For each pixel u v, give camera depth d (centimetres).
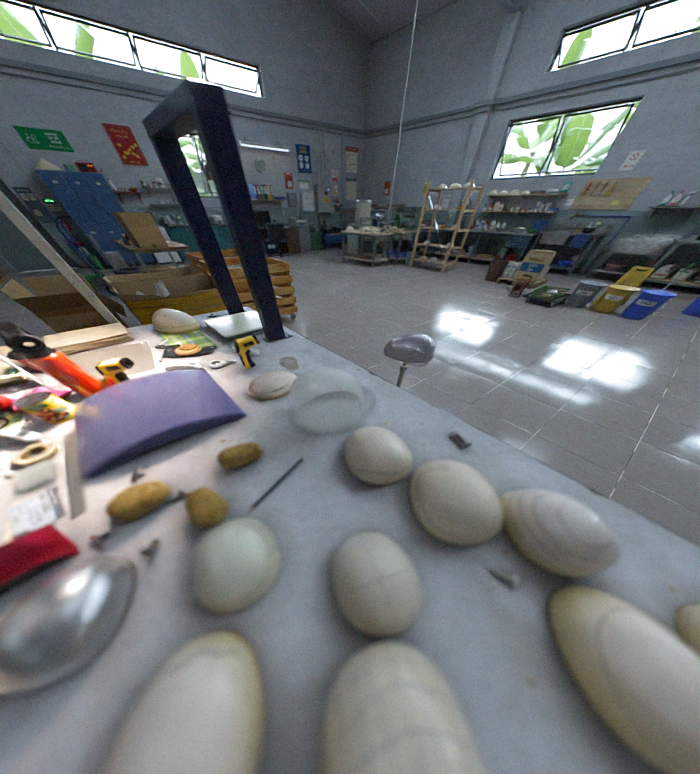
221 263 114.4
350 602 34.2
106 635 33.7
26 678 28.3
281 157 590.7
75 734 28.3
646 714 25.9
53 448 59.7
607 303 310.1
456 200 587.5
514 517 44.2
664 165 377.2
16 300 170.0
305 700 30.4
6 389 78.4
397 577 34.8
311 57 508.8
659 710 25.5
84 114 405.3
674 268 401.8
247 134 530.9
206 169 80.2
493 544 44.6
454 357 221.8
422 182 627.3
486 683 31.5
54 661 29.5
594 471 126.5
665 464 130.3
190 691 26.4
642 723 25.9
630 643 29.3
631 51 346.1
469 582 40.0
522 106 442.9
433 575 40.8
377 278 465.6
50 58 359.8
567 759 27.2
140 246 332.4
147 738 23.5
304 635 35.0
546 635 35.1
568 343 246.5
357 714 23.1
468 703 30.3
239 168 65.6
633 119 373.9
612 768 26.8
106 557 40.2
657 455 135.0
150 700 26.2
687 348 239.6
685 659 27.8
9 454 59.9
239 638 33.6
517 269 418.8
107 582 36.1
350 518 48.1
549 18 376.1
